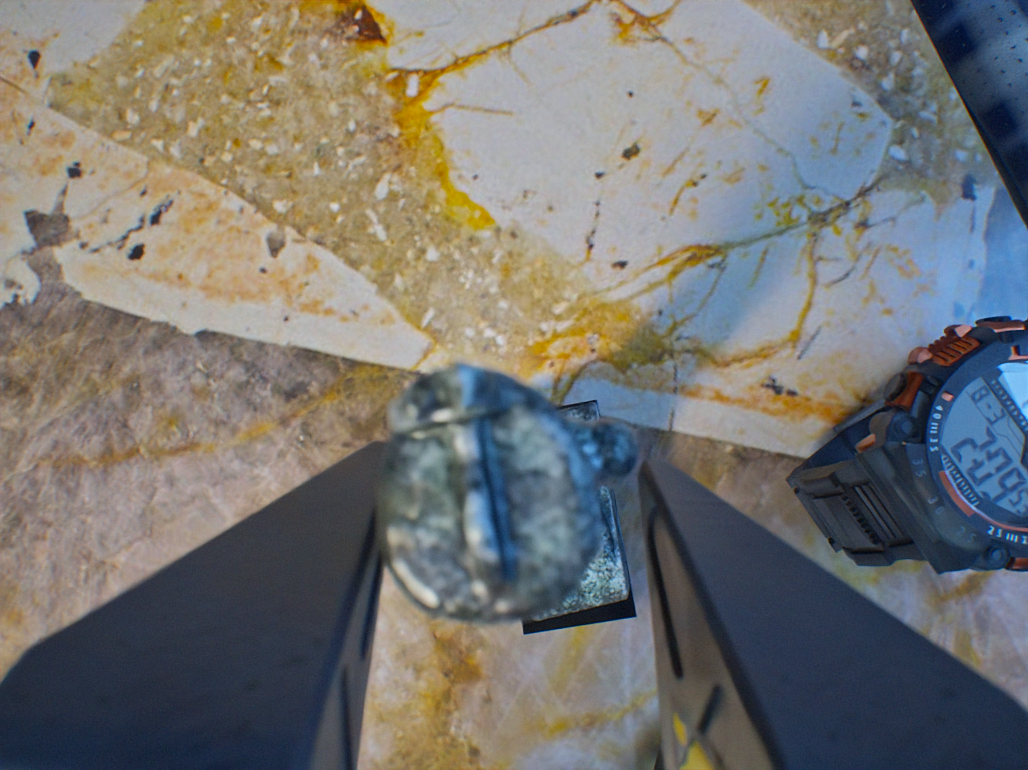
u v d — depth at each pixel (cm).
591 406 20.4
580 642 22.5
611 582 20.1
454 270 23.4
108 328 24.3
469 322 23.3
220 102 24.4
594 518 6.3
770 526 22.2
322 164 24.0
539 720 22.5
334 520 8.8
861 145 22.6
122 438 24.1
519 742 22.5
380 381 23.5
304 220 23.9
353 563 8.0
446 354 23.3
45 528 24.1
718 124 23.0
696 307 22.8
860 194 22.5
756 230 22.7
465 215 23.5
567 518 6.3
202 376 23.9
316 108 24.1
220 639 6.6
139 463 24.0
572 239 23.2
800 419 22.3
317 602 7.3
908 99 22.5
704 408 22.6
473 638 22.8
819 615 7.8
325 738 6.2
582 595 20.2
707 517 9.7
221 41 24.5
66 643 6.4
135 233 24.4
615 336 22.9
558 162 23.3
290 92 24.2
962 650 21.6
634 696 22.3
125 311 24.3
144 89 24.6
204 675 6.2
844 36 22.8
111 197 24.5
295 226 23.9
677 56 23.2
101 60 24.8
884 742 6.1
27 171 24.8
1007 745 6.2
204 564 7.7
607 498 20.2
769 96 22.9
